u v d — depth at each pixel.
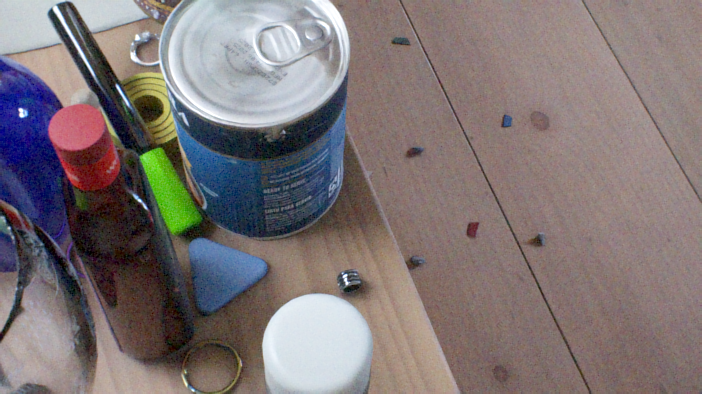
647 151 1.458
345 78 0.457
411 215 1.390
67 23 0.528
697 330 1.327
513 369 1.289
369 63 1.512
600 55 1.539
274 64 0.452
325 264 0.527
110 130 0.542
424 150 1.442
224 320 0.509
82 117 0.357
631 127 1.477
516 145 1.453
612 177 1.434
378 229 0.538
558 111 1.485
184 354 0.500
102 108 0.527
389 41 1.533
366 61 1.513
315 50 0.457
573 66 1.526
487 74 1.512
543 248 1.375
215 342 0.500
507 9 1.574
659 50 1.548
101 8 0.600
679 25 1.574
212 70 0.451
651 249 1.381
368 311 0.515
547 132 1.466
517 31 1.554
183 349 0.501
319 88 0.448
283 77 0.451
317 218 0.538
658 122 1.484
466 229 1.383
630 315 1.333
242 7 0.469
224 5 0.469
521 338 1.310
